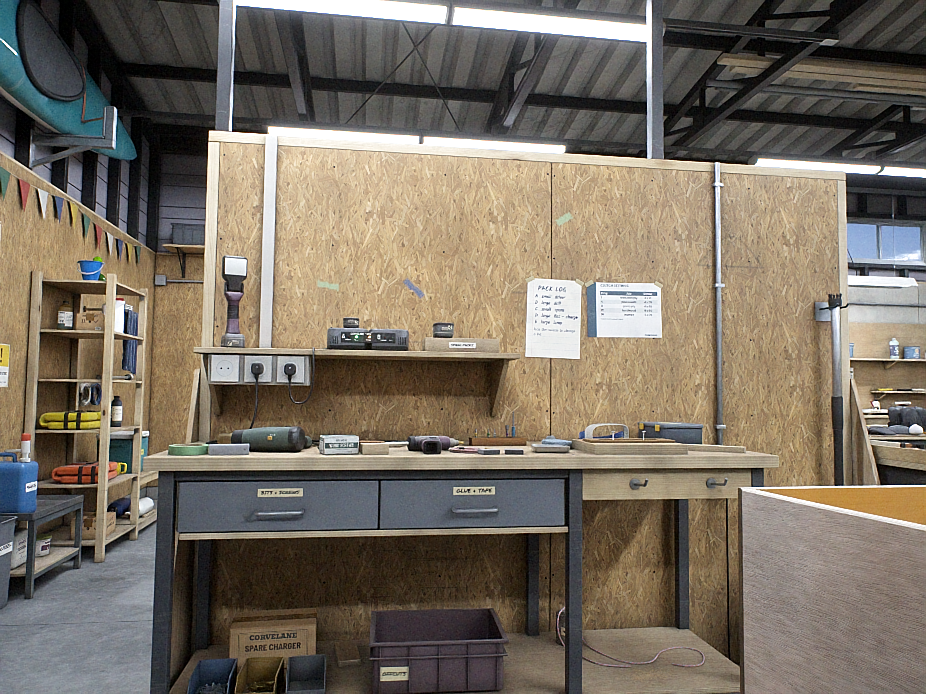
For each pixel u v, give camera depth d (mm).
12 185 4079
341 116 6631
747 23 5147
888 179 7881
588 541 2592
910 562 445
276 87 5957
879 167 6465
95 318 4442
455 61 5816
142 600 3536
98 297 5425
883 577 465
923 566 436
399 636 2248
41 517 3630
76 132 4419
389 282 2539
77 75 4207
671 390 2676
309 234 2507
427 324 2551
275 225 2491
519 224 2625
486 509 1938
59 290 4733
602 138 7241
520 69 5324
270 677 2041
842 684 496
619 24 4008
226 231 2464
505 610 2531
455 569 2513
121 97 5887
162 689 1816
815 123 6650
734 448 2158
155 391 6794
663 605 2620
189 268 6910
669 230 2714
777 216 2786
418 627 2256
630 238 2688
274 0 3752
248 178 2487
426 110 6535
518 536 2554
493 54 5685
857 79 5043
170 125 6732
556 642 2395
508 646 2359
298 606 2425
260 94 6244
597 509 2604
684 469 2067
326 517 1910
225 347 2246
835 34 4267
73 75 4152
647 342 2673
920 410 5690
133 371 5432
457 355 2277
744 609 602
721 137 7096
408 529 1940
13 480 3590
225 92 2517
